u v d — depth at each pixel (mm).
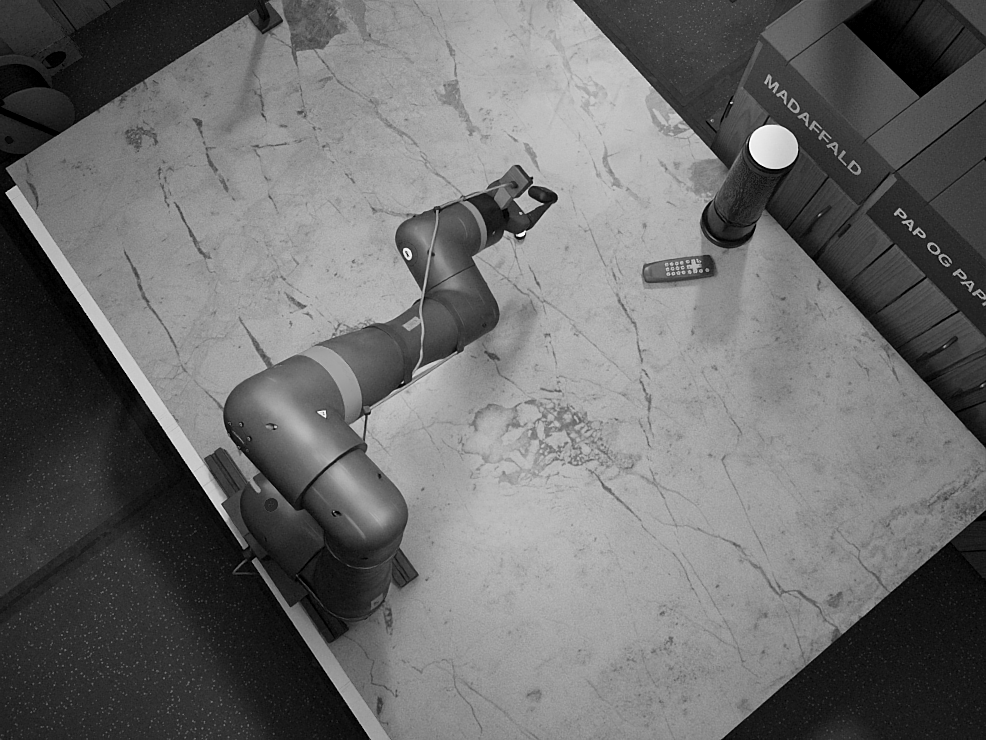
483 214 1438
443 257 1367
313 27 1974
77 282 1823
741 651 1617
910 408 1732
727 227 1746
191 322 1794
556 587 1650
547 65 1942
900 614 2397
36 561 2457
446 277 1368
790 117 1783
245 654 2386
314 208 1858
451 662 1617
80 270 1826
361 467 1055
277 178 1877
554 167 1877
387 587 1338
